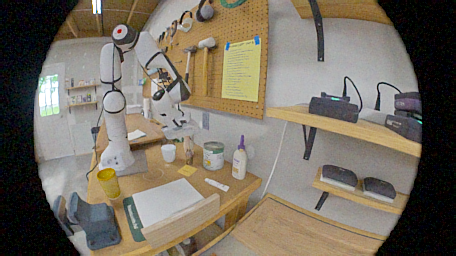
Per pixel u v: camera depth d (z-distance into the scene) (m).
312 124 0.207
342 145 0.359
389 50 0.173
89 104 1.939
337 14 0.252
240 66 0.583
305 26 0.367
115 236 0.214
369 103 0.273
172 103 0.563
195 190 0.493
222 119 0.755
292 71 0.450
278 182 0.560
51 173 0.938
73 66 1.421
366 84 0.270
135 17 1.661
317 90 0.399
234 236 0.351
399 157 0.194
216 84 0.712
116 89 0.509
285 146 0.520
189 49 0.787
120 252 0.181
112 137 0.509
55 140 1.338
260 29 0.475
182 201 0.425
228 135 0.741
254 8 0.465
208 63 0.733
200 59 0.780
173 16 1.057
